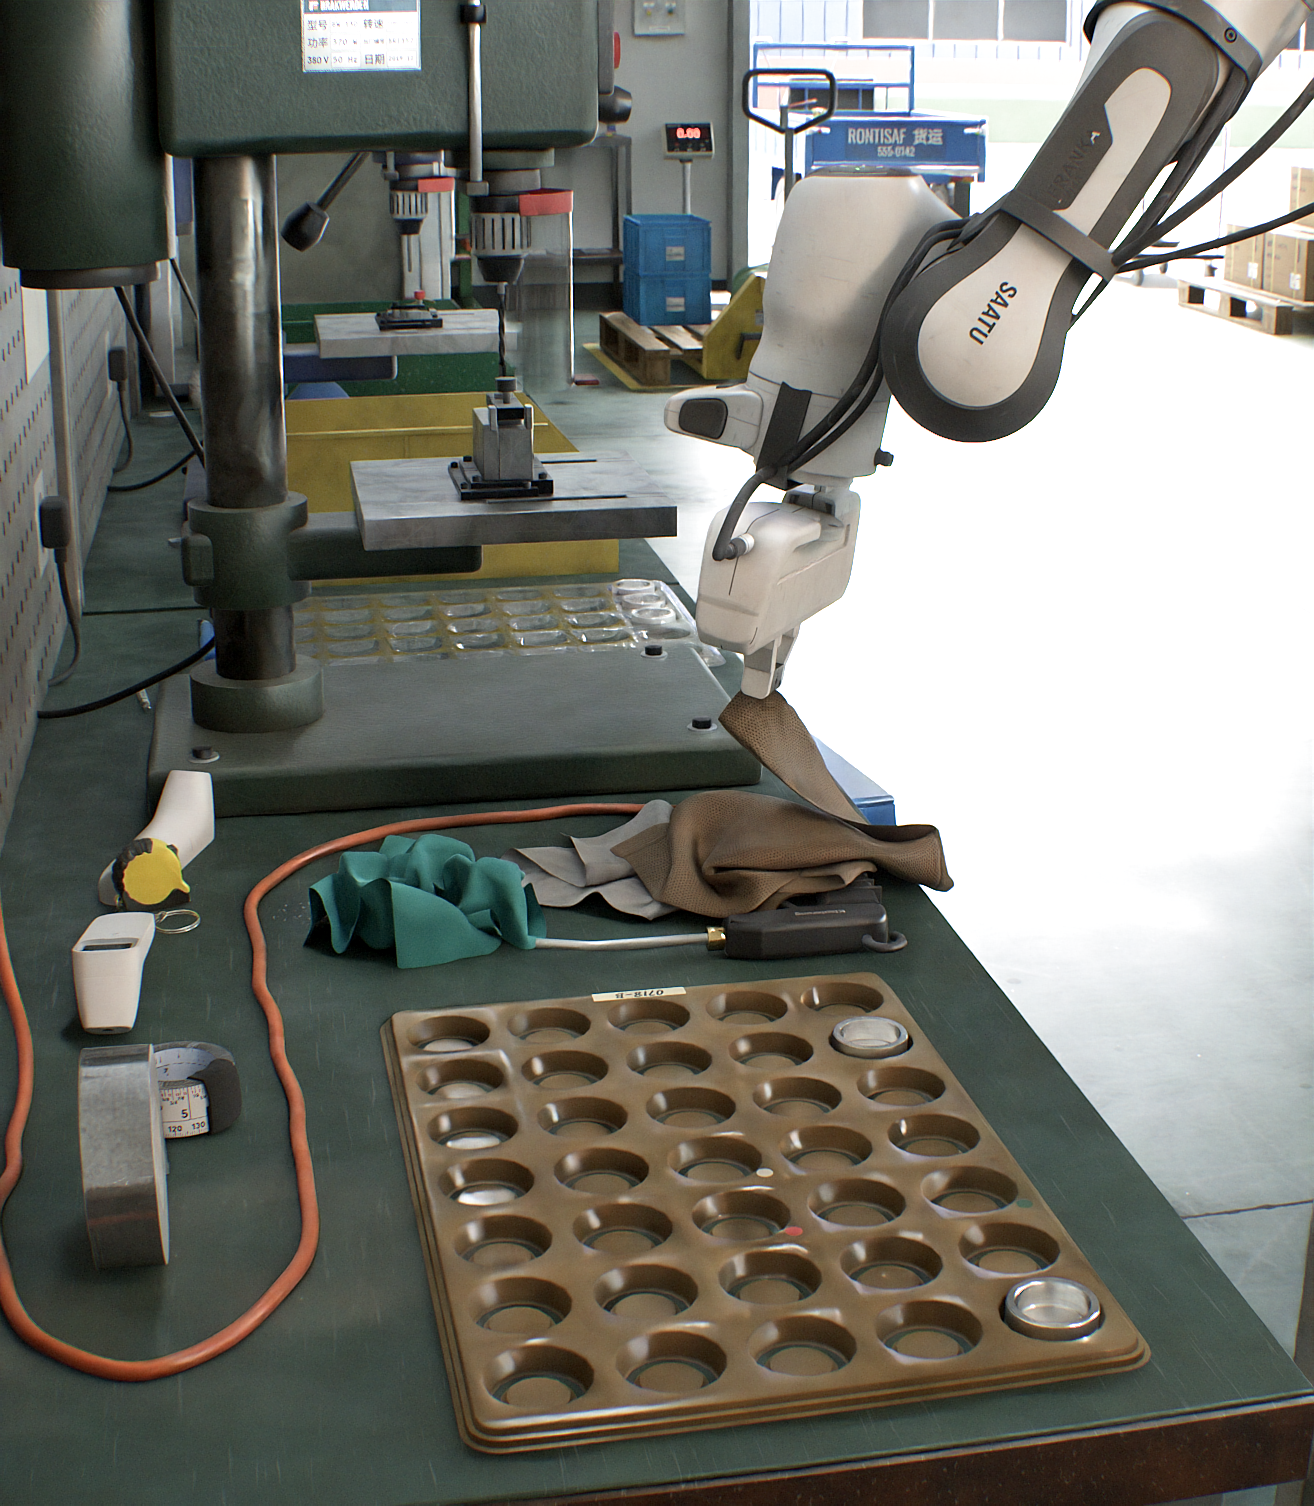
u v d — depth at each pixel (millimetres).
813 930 1310
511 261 1579
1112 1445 871
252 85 1463
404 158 2453
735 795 1426
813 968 1302
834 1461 849
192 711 1641
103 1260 945
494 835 1515
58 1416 866
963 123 12825
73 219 1467
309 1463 842
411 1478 834
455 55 1484
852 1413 877
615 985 1279
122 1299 952
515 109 1503
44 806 1568
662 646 1807
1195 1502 921
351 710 1665
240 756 1560
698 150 10834
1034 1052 1194
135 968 1202
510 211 1563
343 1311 947
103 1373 890
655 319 9355
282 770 1540
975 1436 861
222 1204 1034
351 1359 912
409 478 1655
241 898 1403
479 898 1322
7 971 1165
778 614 1324
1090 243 1180
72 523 2030
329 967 1301
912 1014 1241
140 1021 1226
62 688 1852
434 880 1334
